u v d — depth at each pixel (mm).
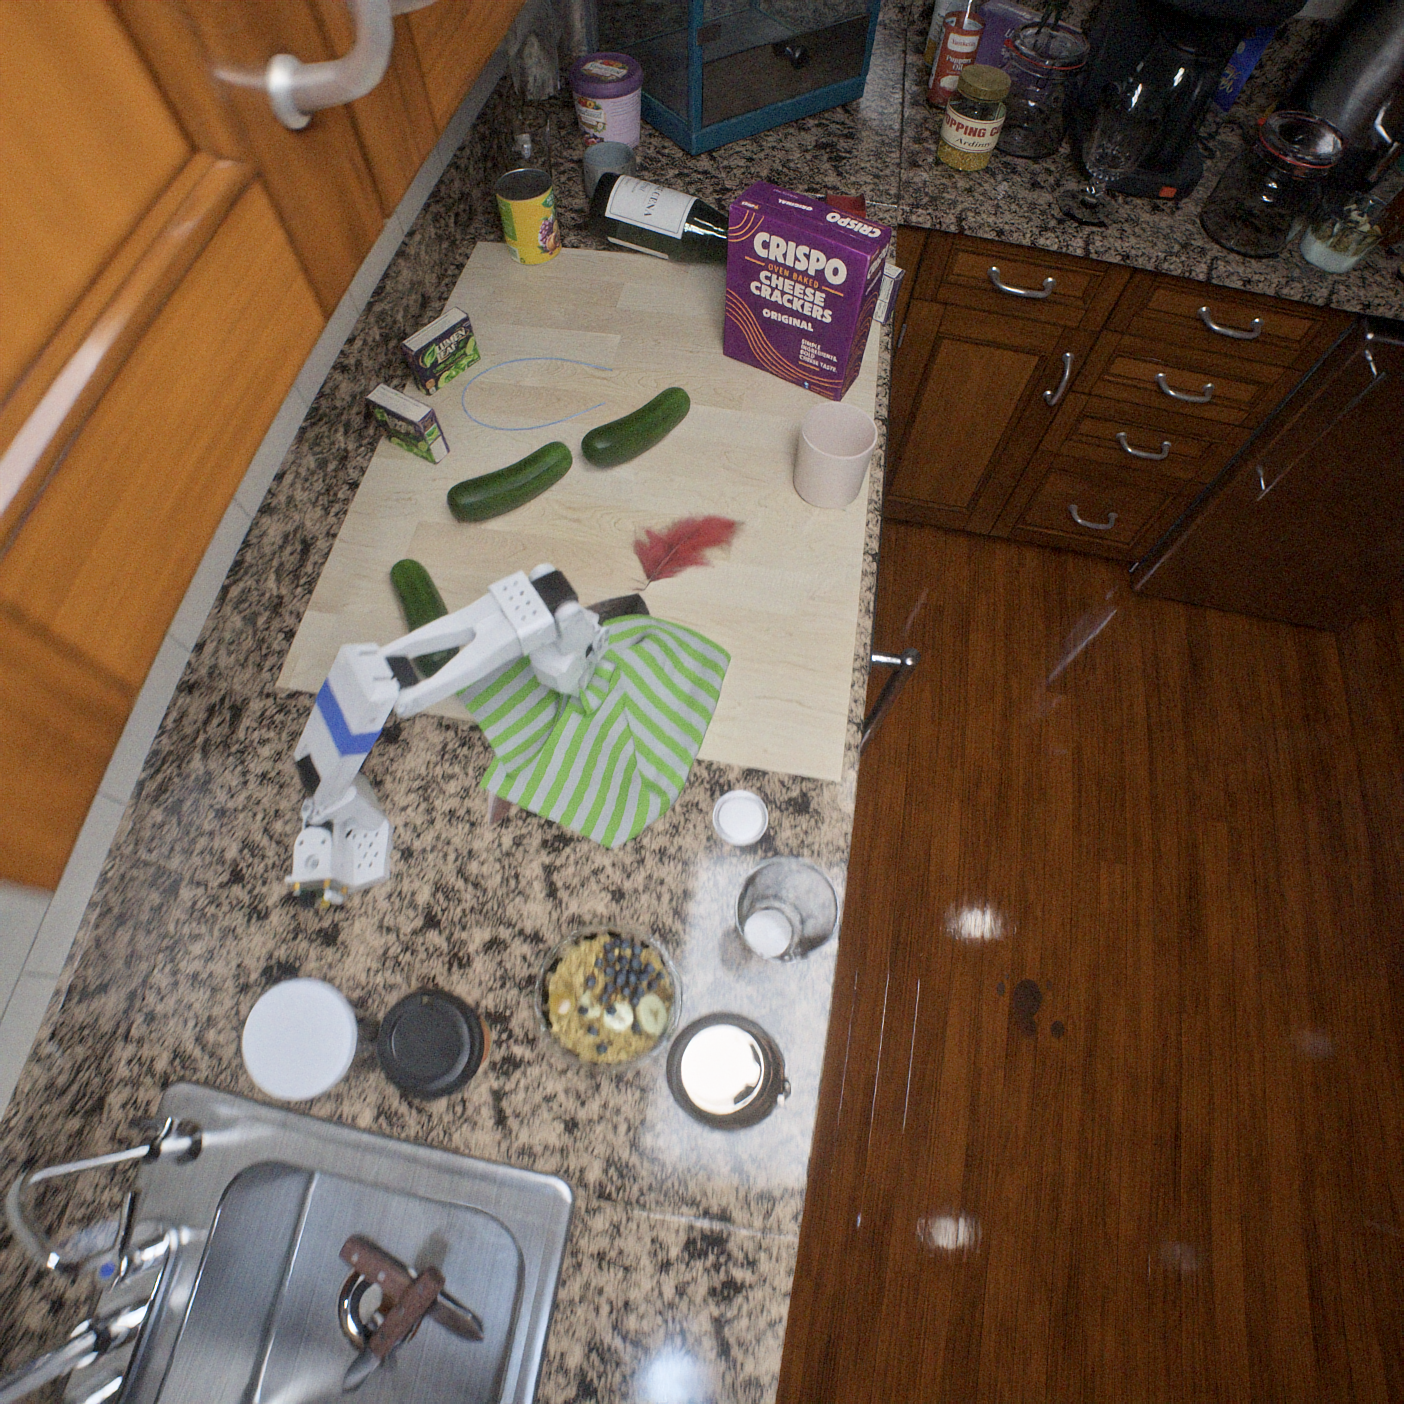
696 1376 546
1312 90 1010
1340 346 1154
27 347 167
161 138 191
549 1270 573
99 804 593
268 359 247
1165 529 1674
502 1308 683
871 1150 1401
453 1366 662
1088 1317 1274
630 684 767
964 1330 1271
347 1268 694
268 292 239
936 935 1563
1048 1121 1415
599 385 938
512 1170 604
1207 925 1561
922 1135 1410
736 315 887
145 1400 531
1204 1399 1219
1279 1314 1269
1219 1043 1464
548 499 869
